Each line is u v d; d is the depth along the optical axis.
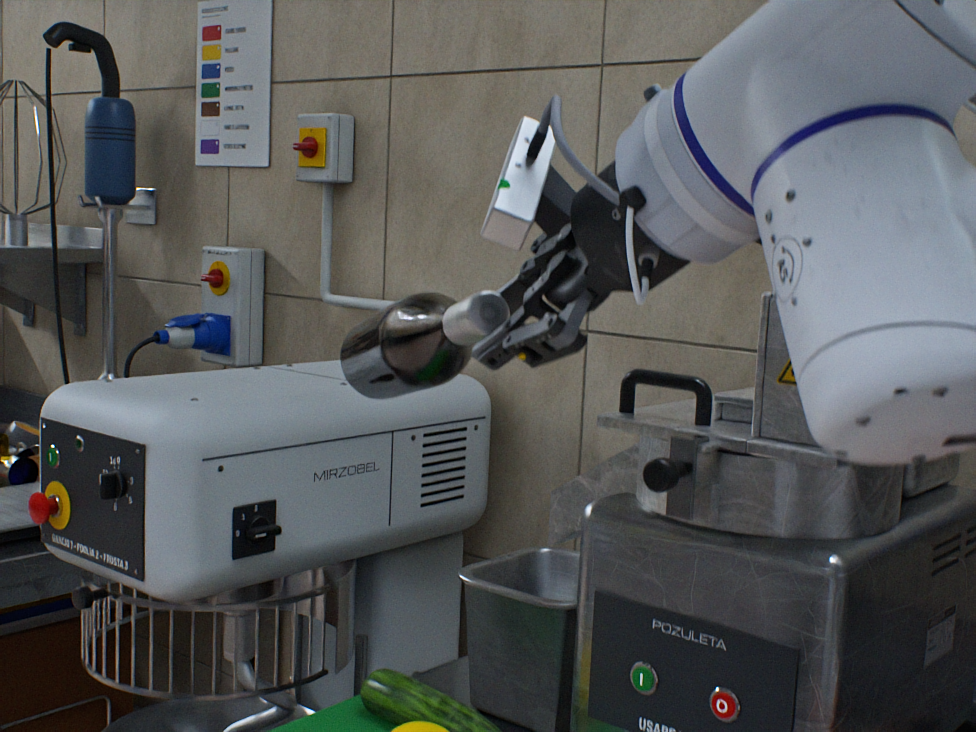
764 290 1.527
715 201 0.634
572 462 1.742
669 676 1.045
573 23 1.688
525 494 1.803
